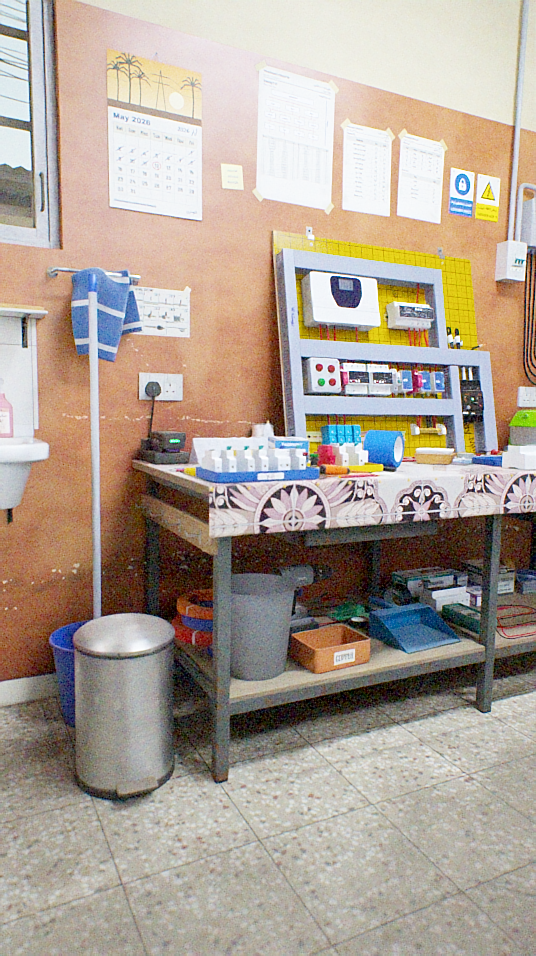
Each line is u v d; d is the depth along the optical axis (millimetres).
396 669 1836
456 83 2512
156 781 1547
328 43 2255
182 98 2049
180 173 2071
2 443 1819
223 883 1285
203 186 2113
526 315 2811
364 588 2584
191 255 2120
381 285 2413
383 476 1733
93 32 1917
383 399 2298
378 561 2514
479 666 2013
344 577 2534
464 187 2581
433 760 1740
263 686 1677
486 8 2535
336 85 2286
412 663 1863
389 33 2357
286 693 1679
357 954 1128
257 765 1699
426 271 2436
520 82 2606
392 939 1161
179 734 1850
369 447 1980
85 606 2091
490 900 1257
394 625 2119
